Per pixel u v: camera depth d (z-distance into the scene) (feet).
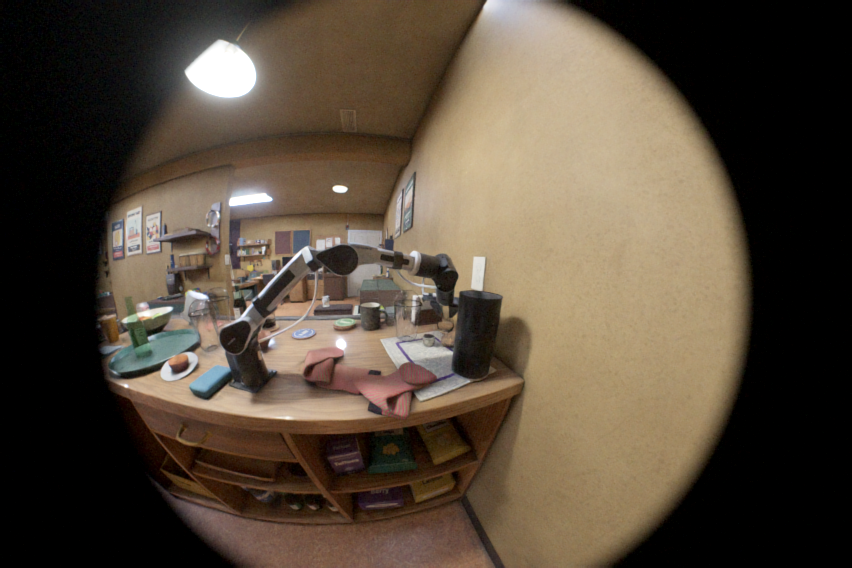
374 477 1.331
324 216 14.754
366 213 15.963
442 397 1.087
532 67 0.663
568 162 0.762
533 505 0.806
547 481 0.791
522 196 1.216
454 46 1.490
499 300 1.138
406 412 0.886
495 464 1.405
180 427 0.450
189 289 3.584
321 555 0.781
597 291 0.731
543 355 1.098
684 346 0.281
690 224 0.235
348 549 0.975
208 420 0.529
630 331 0.542
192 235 3.008
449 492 1.906
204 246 3.599
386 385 1.080
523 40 0.562
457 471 2.052
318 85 2.183
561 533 0.466
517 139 1.114
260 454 0.741
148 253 2.310
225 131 2.337
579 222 0.797
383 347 1.746
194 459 0.619
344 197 11.061
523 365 1.280
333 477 1.229
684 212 0.248
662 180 0.300
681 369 0.277
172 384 0.505
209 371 0.736
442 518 1.611
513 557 0.669
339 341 1.771
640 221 0.456
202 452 0.743
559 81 0.550
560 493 0.652
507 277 1.491
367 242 16.731
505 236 1.478
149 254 2.369
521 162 1.144
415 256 1.277
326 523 1.188
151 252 2.390
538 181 1.033
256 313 0.831
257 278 11.842
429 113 3.227
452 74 1.894
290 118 3.013
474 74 1.369
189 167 2.429
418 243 4.311
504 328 1.534
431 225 3.378
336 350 1.537
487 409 1.576
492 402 1.160
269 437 0.747
